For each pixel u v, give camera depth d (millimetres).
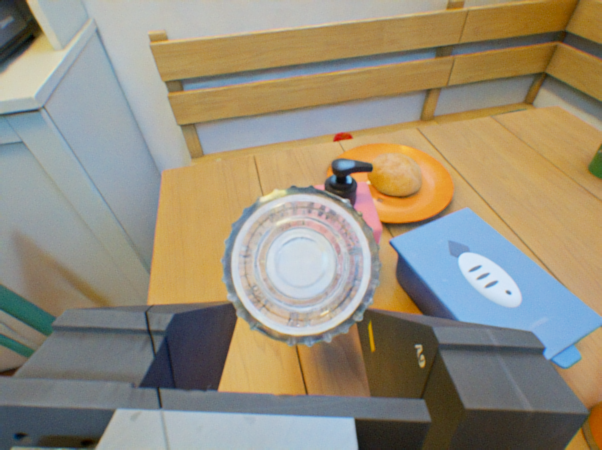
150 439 50
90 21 805
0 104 511
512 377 69
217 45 892
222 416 54
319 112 1167
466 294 335
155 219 1030
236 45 903
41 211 683
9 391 56
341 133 1111
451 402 67
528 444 67
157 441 50
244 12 897
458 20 1002
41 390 56
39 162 602
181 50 880
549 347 295
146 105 1008
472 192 544
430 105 1221
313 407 56
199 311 97
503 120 701
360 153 611
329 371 352
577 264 437
